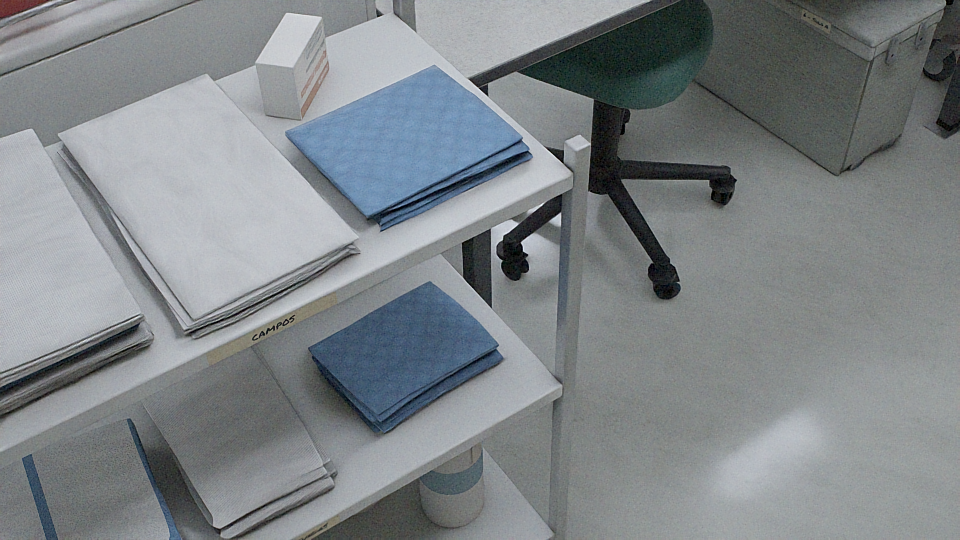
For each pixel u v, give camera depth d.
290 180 1.226
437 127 1.271
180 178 1.232
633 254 2.371
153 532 1.317
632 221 2.274
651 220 2.439
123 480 1.368
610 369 2.166
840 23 2.302
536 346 2.208
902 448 2.030
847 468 2.004
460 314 1.571
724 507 1.956
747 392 2.122
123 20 1.348
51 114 1.363
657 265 2.224
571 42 1.635
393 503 1.836
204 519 1.395
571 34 1.628
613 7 1.667
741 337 2.213
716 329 2.228
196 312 1.099
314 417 1.497
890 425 2.065
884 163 2.548
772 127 2.610
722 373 2.154
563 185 1.260
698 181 2.520
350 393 1.489
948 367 2.152
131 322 1.051
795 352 2.185
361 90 1.366
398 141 1.254
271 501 1.365
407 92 1.317
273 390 1.464
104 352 1.061
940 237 2.386
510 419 1.500
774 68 2.518
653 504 1.963
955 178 2.509
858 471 2.000
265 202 1.203
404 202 1.202
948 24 2.903
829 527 1.925
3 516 1.335
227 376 1.480
